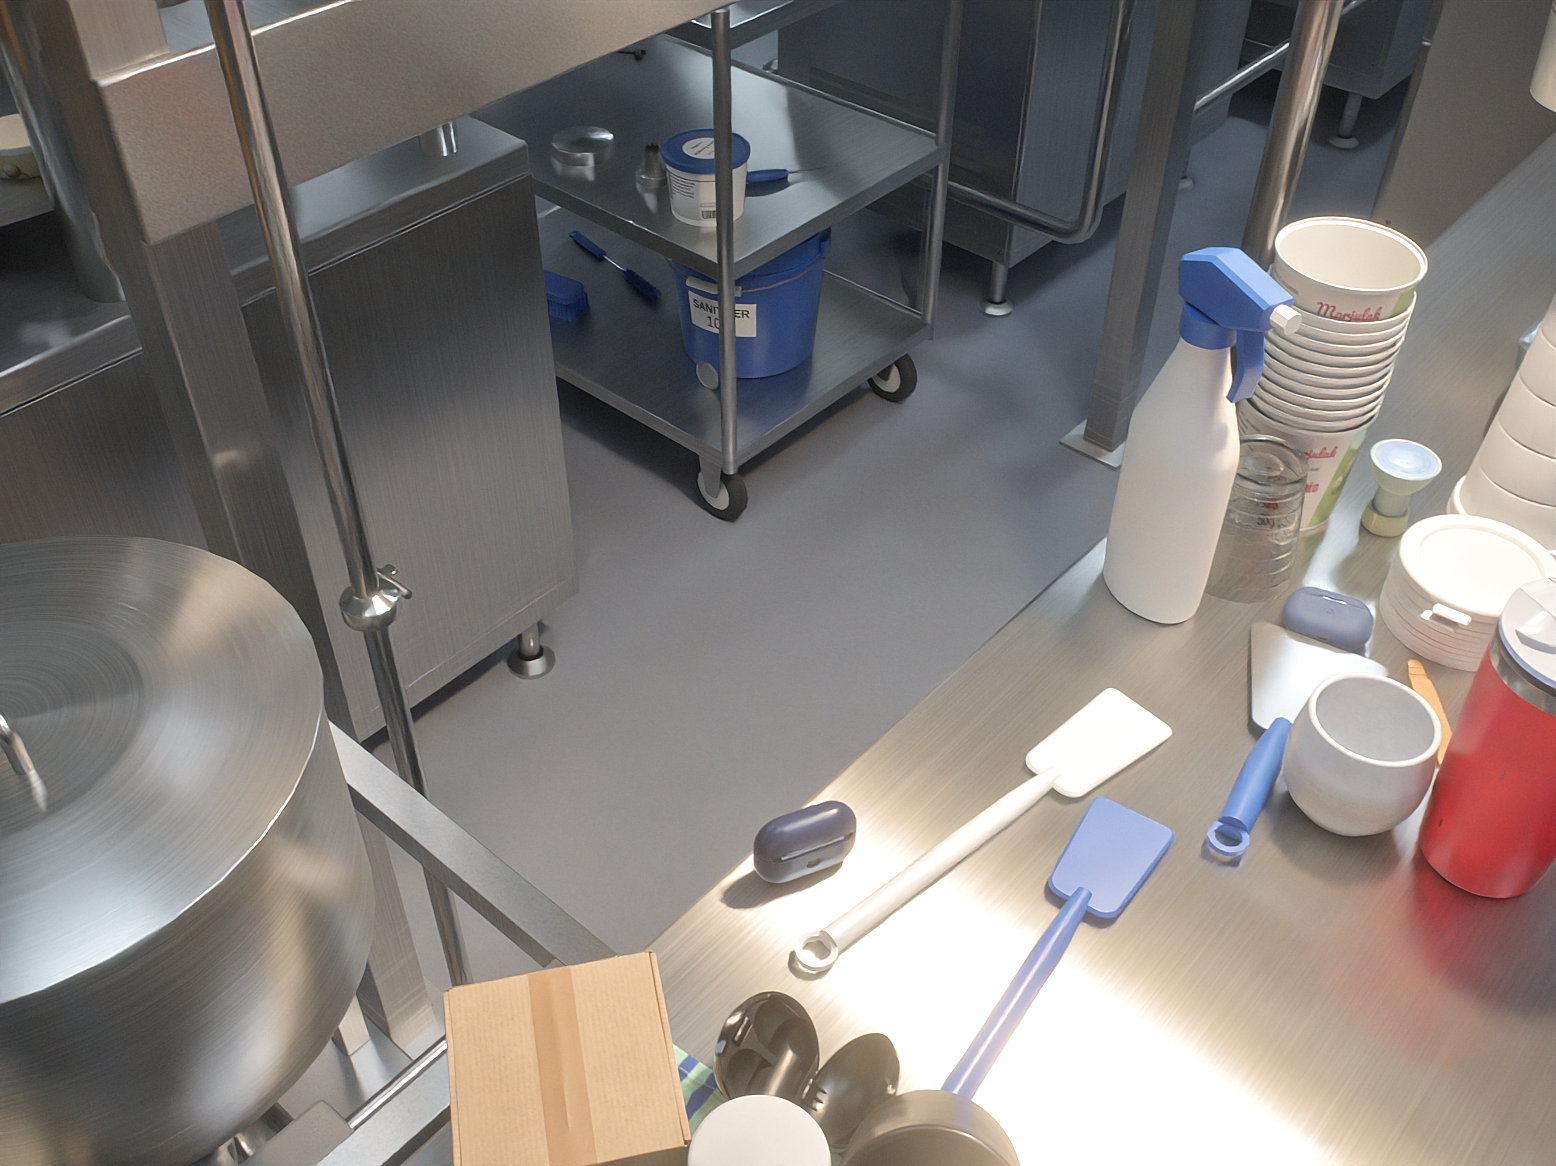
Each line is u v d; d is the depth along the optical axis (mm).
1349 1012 826
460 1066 682
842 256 3176
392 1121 913
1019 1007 812
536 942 1012
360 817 1517
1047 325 2978
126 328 1427
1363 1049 809
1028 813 929
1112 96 2430
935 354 2898
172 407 1172
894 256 3177
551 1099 670
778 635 2313
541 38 1226
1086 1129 774
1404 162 1936
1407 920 871
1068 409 2764
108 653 865
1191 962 849
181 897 752
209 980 792
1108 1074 797
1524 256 1443
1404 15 3308
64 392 1408
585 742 2146
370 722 1953
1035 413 2754
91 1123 796
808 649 2290
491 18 1178
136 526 1538
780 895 882
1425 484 1092
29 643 870
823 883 888
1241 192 3399
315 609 1337
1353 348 1011
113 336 1421
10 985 713
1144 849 896
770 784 2089
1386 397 1266
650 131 2467
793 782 2092
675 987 835
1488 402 1261
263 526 1248
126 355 1441
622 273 2787
